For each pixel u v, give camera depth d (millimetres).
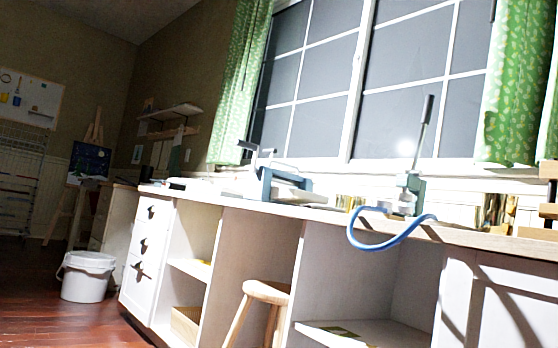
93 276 2391
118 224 2772
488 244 729
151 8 4035
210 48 3301
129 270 2238
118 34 4872
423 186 1235
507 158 1135
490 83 1243
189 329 1691
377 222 934
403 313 1418
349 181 1755
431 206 1452
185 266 1789
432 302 1342
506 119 1218
